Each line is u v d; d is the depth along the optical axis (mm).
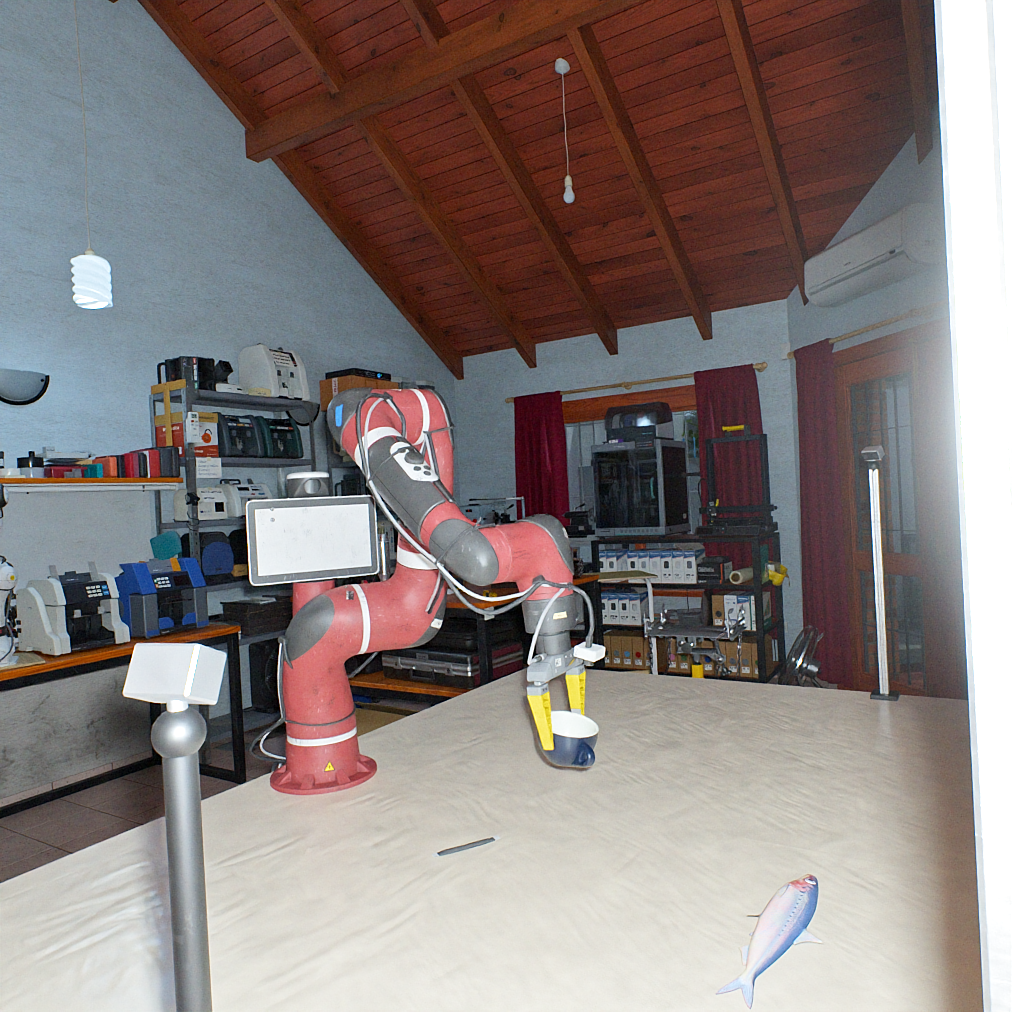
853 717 1732
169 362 4202
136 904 1057
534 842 1184
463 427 6612
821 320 4796
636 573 4619
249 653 4528
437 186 5040
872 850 1101
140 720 4103
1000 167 174
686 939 906
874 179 4250
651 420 5064
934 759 1446
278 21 4296
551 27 3680
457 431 6648
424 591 1486
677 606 5632
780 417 5195
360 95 4321
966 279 177
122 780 3884
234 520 4269
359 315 5674
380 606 1451
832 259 4346
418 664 3300
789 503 5183
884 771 1399
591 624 1144
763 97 3936
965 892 976
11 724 3568
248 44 4468
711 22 3744
